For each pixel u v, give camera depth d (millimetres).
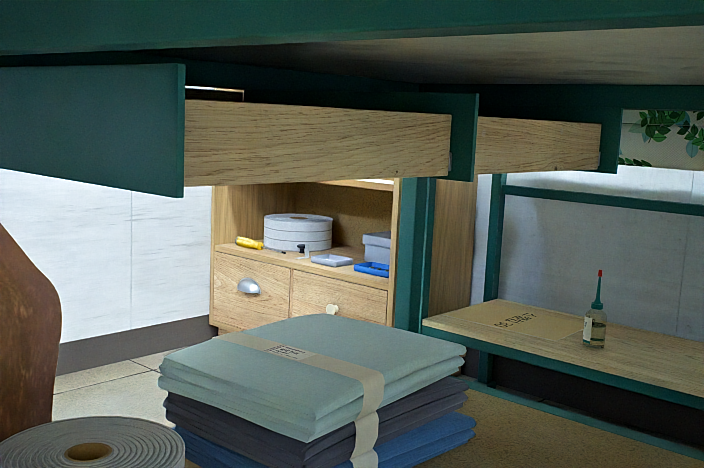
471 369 2257
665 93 1272
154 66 657
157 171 666
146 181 678
